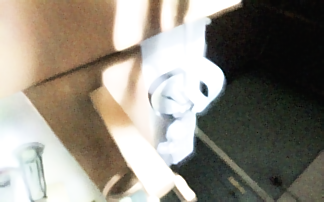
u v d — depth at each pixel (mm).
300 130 1843
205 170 1641
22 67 203
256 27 2183
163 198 1507
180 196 199
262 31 2327
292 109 2026
